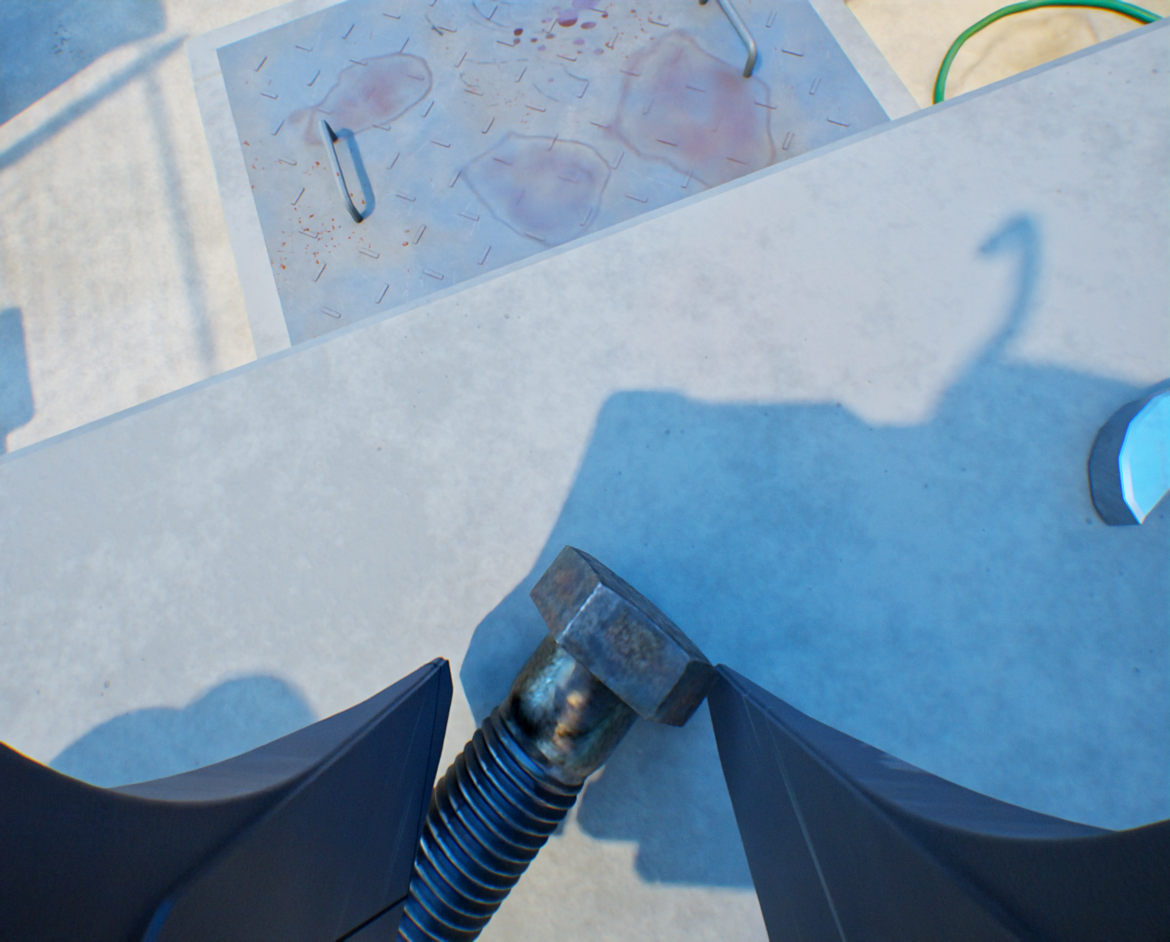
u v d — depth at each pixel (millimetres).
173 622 152
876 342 155
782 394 153
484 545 150
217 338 1260
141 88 1481
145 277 1321
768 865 94
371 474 158
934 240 161
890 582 139
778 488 147
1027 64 1260
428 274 753
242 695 145
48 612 156
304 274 771
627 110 795
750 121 772
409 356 166
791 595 140
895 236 163
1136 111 166
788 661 136
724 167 756
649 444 153
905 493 144
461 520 152
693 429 153
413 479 156
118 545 159
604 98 804
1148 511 128
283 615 150
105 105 1476
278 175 820
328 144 770
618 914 126
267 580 153
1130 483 130
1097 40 1260
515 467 155
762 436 151
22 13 1598
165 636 151
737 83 790
